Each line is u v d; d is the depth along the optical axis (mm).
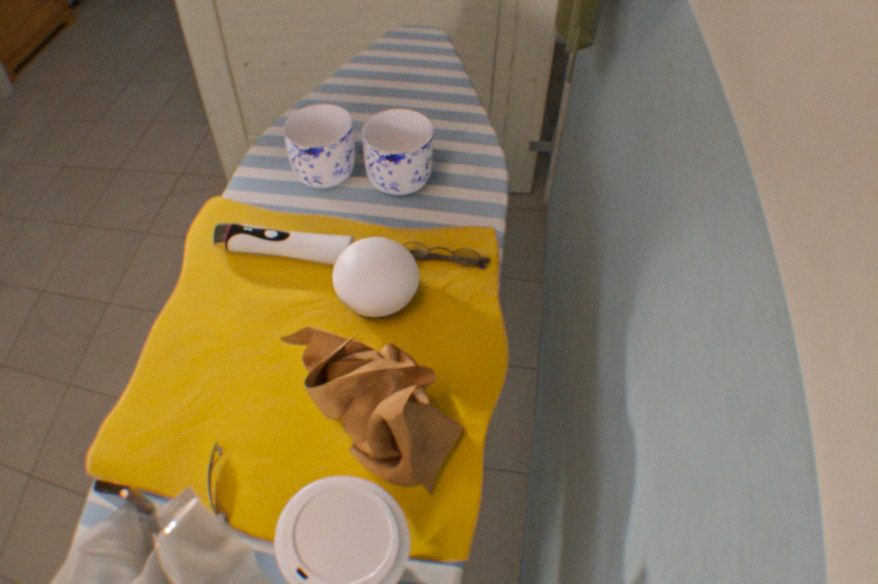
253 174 760
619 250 764
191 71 2519
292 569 349
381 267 582
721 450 351
